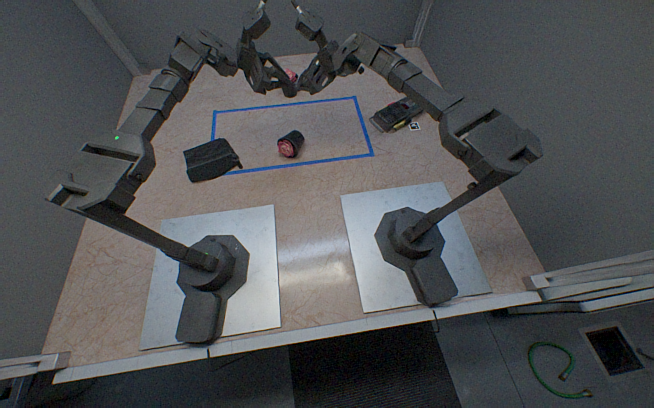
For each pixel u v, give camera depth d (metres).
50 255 0.668
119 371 0.599
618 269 0.496
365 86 1.067
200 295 0.616
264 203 0.806
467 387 1.301
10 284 0.574
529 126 0.677
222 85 1.083
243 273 0.683
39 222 0.653
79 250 0.740
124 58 1.051
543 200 0.666
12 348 0.562
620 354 1.412
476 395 1.285
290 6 0.995
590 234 0.564
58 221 0.701
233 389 1.311
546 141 0.636
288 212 0.789
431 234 0.653
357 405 1.268
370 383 1.309
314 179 0.847
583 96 0.540
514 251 0.720
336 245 0.736
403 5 1.054
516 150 0.325
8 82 0.626
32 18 0.707
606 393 1.281
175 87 0.400
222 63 0.473
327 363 1.354
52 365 0.574
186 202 0.812
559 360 1.351
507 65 0.720
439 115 0.376
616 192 0.505
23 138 0.642
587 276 0.547
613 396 1.275
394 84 0.422
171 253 0.500
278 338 0.627
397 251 0.695
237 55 0.495
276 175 0.857
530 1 0.627
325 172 0.860
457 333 1.418
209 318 0.591
